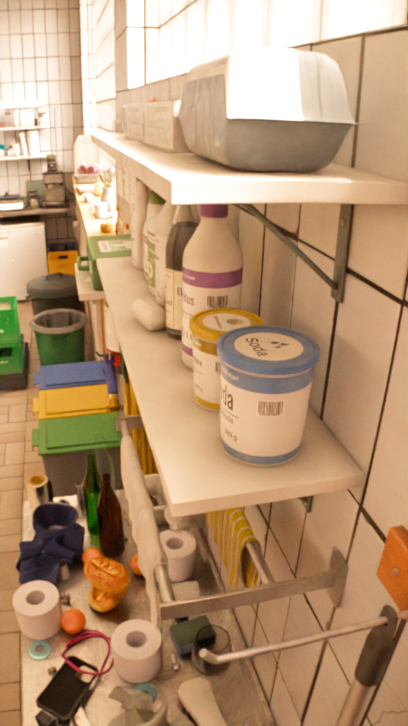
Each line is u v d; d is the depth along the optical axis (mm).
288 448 594
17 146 5380
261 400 556
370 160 513
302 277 707
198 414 698
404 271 485
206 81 469
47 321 4095
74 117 5551
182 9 1637
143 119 776
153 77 2094
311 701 798
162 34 1947
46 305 4285
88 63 5136
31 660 1163
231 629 1217
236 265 735
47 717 1001
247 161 447
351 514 635
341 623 679
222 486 570
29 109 5403
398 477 529
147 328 930
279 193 422
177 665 1143
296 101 419
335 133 436
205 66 482
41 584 1256
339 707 697
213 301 745
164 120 652
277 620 934
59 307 4306
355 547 630
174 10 1729
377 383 554
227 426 599
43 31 5060
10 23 4947
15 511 2860
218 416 694
